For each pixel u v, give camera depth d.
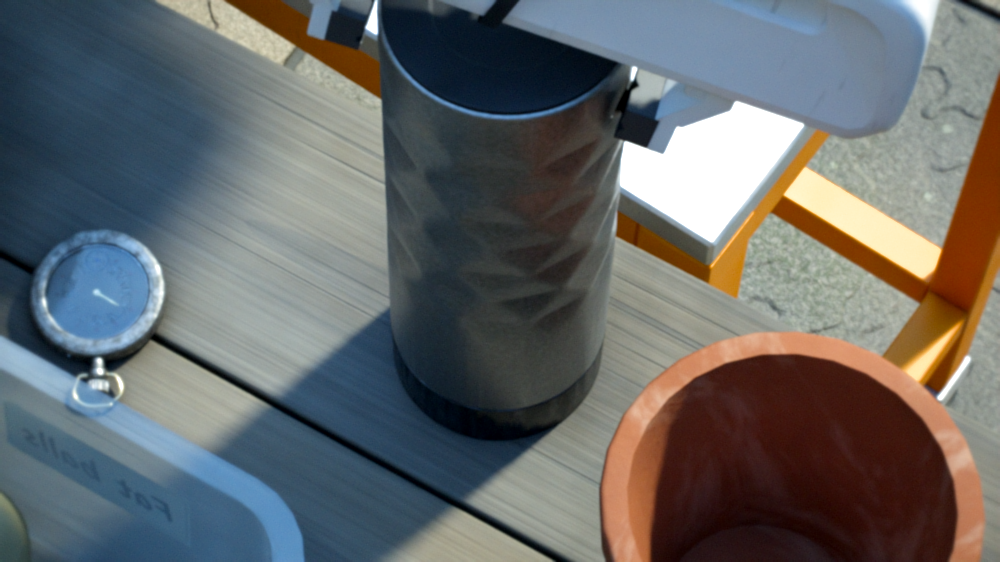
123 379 0.881
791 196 1.679
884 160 1.931
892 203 1.914
